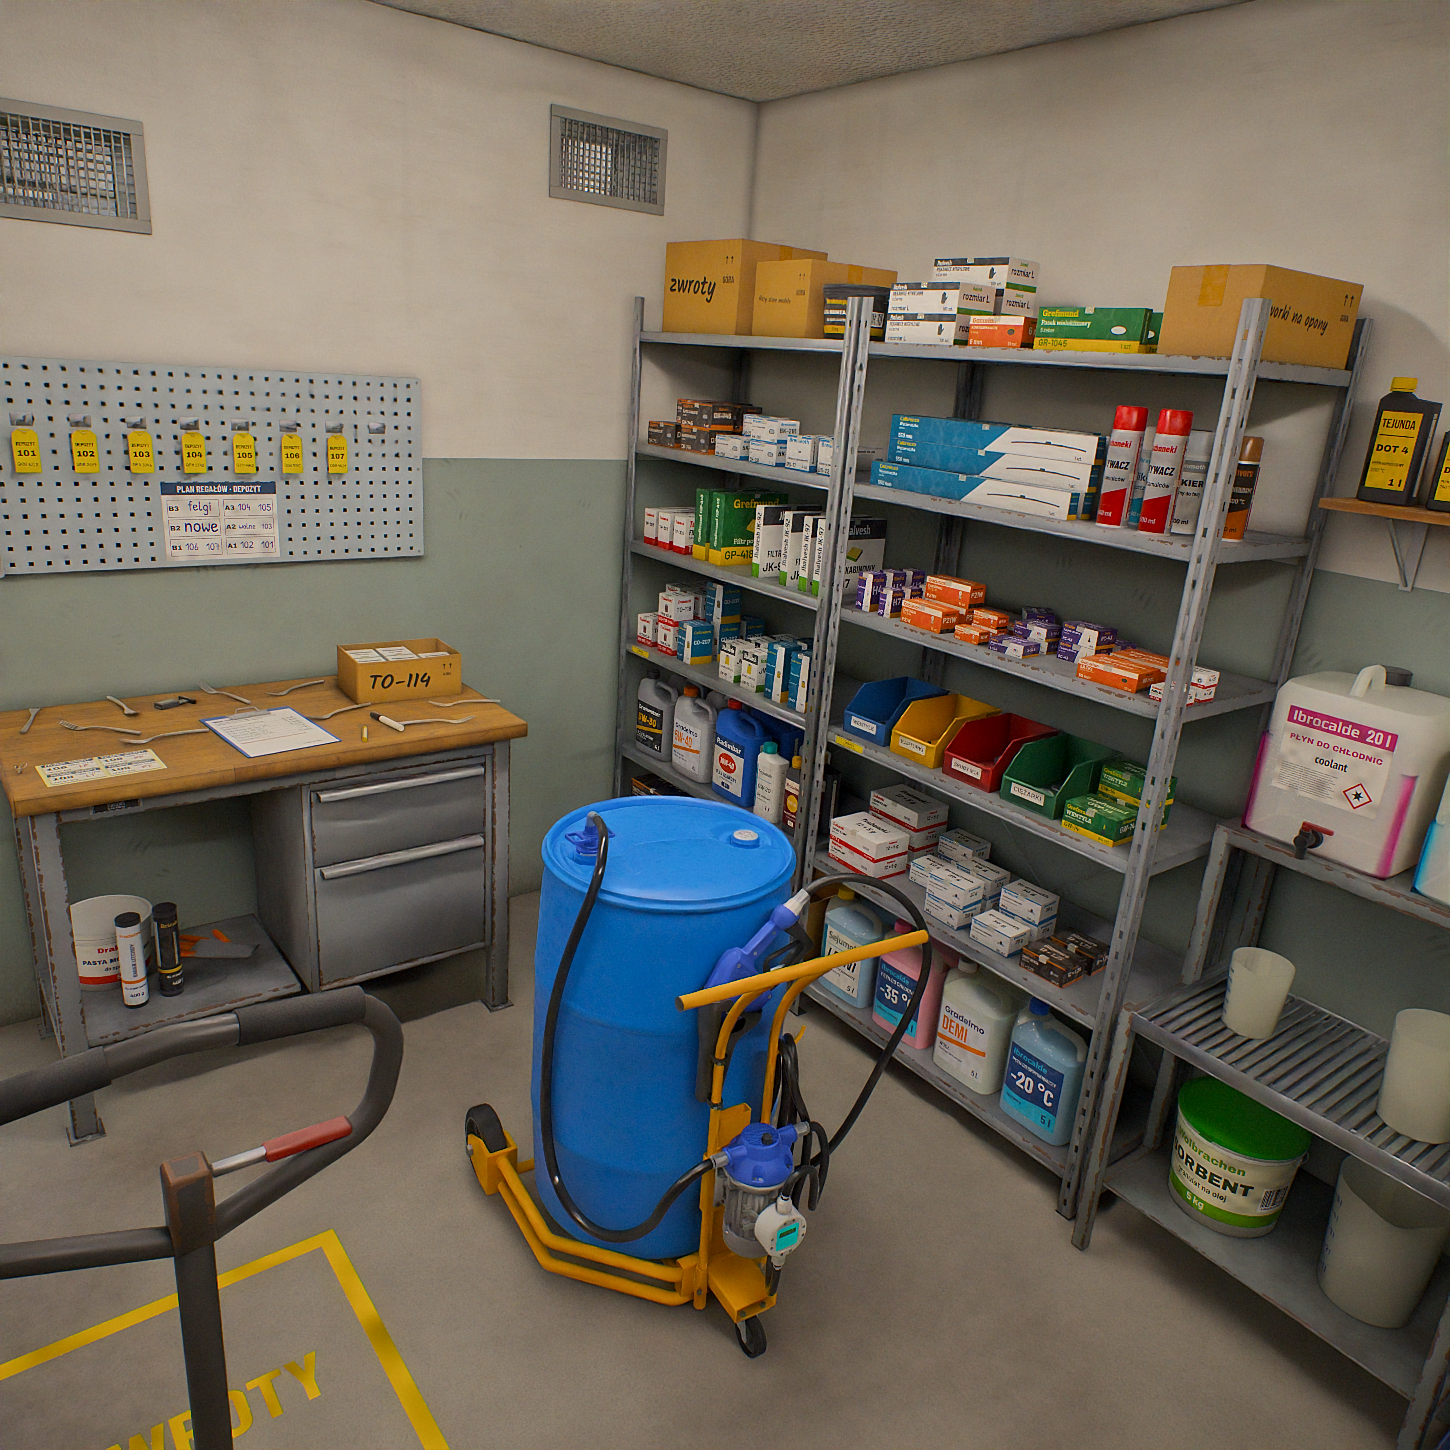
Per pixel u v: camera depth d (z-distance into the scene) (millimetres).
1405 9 2057
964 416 2970
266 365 2835
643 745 3773
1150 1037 2213
